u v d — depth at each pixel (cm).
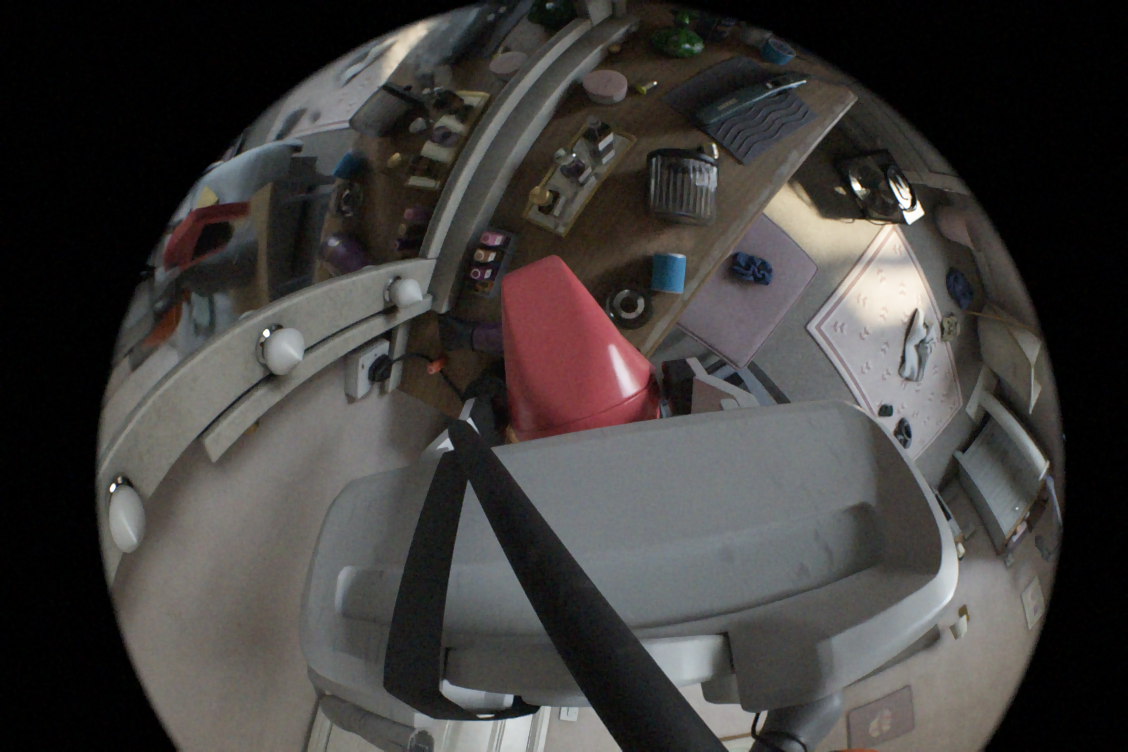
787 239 45.6
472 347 45.3
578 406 10.3
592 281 40.5
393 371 50.6
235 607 21.1
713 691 5.8
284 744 28.1
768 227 45.0
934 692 59.4
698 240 33.2
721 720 130.5
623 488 6.5
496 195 29.4
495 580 6.0
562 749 91.4
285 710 33.7
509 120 18.7
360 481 9.1
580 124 21.5
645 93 15.2
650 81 12.7
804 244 70.4
